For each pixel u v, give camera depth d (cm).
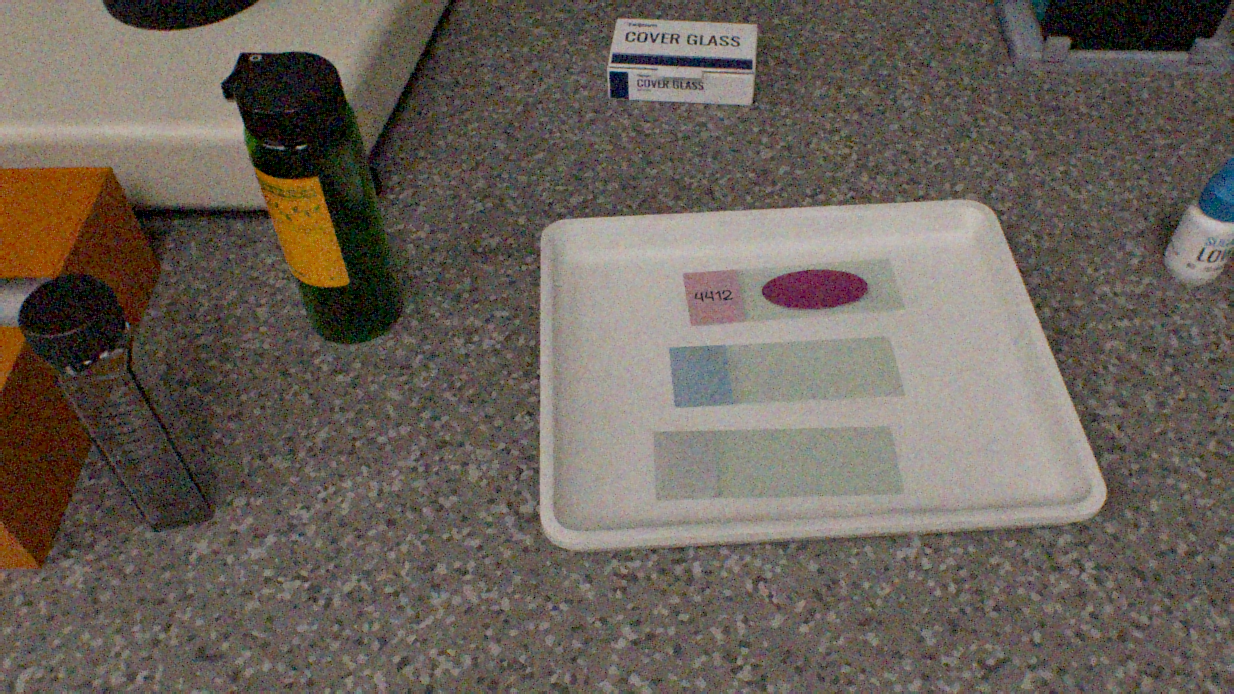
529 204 42.4
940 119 45.5
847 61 48.3
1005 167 43.4
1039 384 34.8
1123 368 36.5
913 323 37.7
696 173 43.5
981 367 36.3
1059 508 31.1
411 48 45.5
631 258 40.0
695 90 45.9
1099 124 45.1
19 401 31.1
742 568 31.8
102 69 40.4
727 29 47.1
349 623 30.9
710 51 46.0
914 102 46.3
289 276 40.1
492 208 42.3
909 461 33.9
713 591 31.3
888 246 40.2
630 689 29.4
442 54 49.2
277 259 40.7
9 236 34.5
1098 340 37.3
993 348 36.9
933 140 44.6
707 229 39.6
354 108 40.5
